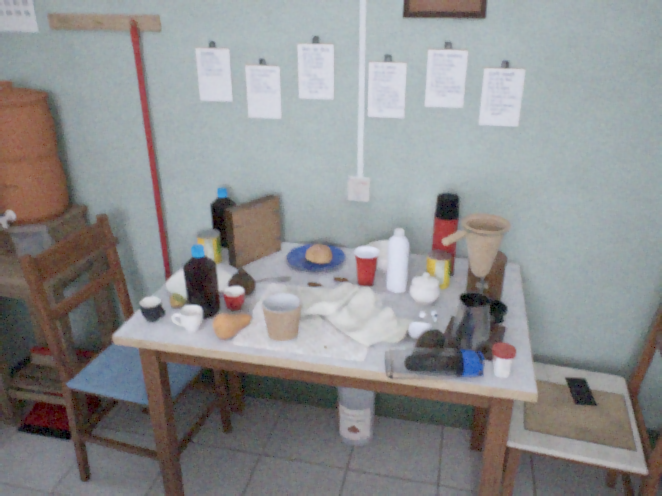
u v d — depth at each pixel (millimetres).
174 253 2305
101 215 2061
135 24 1907
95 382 1901
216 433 2322
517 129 1819
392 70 1825
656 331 1767
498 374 1412
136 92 2058
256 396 2515
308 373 1568
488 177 1901
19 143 1950
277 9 1834
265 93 1947
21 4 2012
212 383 2541
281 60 1896
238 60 1928
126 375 1933
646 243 1874
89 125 2155
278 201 1996
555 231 1925
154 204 2232
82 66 2064
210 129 2052
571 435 1669
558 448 1626
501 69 1753
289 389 2457
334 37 1829
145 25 1934
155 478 2118
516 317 1661
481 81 1785
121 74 2043
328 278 1879
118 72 2042
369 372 1446
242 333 1586
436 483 2089
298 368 1491
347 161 1987
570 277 1978
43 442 2285
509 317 1661
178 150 2114
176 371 1950
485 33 1728
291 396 2471
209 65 1951
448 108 1840
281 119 1978
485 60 1758
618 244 1896
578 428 1694
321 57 1858
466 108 1828
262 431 2330
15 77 2142
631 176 1801
